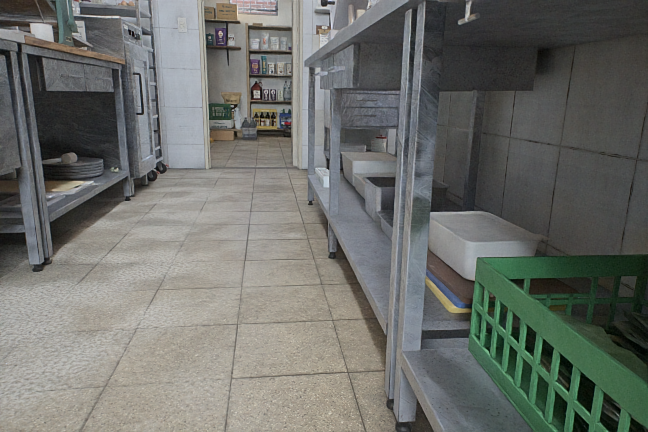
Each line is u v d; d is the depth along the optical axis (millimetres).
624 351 782
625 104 1306
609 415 718
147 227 2576
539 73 1702
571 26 1123
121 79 3027
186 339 1423
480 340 941
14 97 1765
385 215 1816
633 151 1279
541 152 1691
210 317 1563
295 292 1771
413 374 909
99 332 1457
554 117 1617
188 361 1308
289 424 1068
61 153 3150
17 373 1248
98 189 2572
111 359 1314
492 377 893
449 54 1549
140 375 1242
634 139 1275
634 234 1279
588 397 755
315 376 1249
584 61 1468
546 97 1661
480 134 2086
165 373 1252
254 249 2248
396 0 915
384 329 1124
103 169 3145
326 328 1503
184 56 4292
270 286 1822
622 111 1317
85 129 3132
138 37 3342
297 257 2149
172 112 4392
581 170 1483
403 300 976
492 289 886
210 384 1208
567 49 1549
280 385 1208
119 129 3063
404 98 955
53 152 3143
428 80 866
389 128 4251
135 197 3286
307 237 2457
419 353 980
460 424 774
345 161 2925
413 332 986
